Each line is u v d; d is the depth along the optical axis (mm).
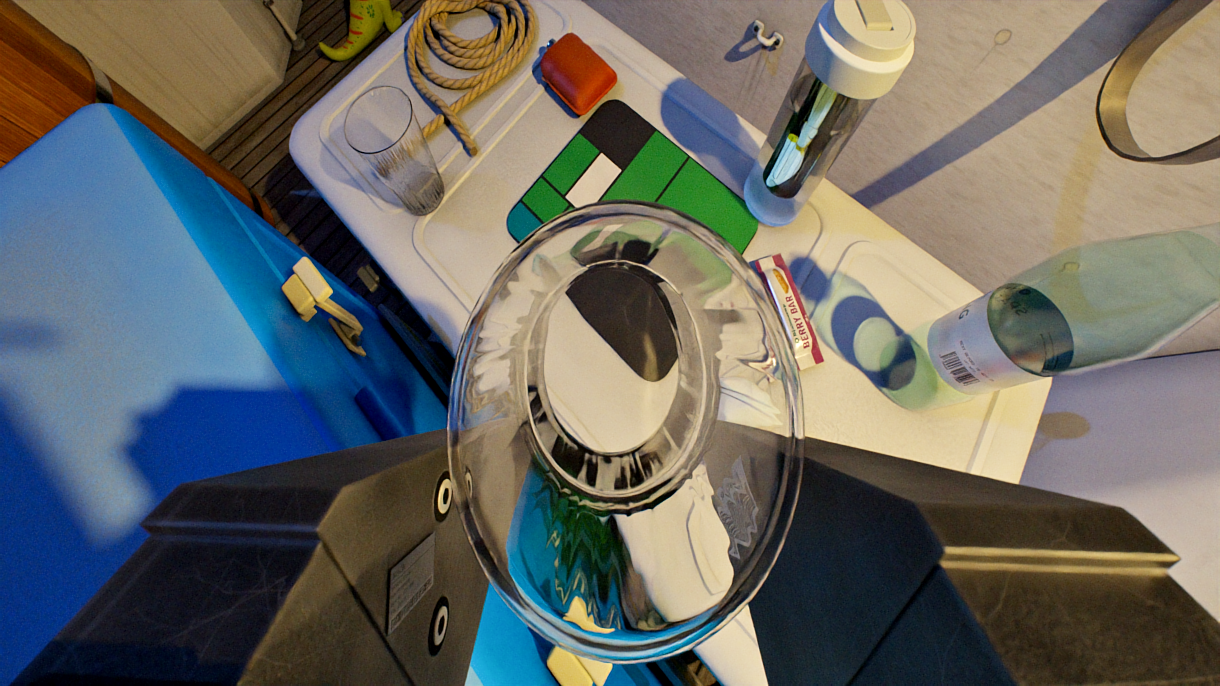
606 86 503
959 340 307
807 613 67
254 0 1051
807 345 390
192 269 275
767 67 536
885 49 279
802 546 68
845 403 389
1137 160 286
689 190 467
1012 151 402
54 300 271
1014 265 466
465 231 465
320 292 335
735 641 331
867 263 435
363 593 51
